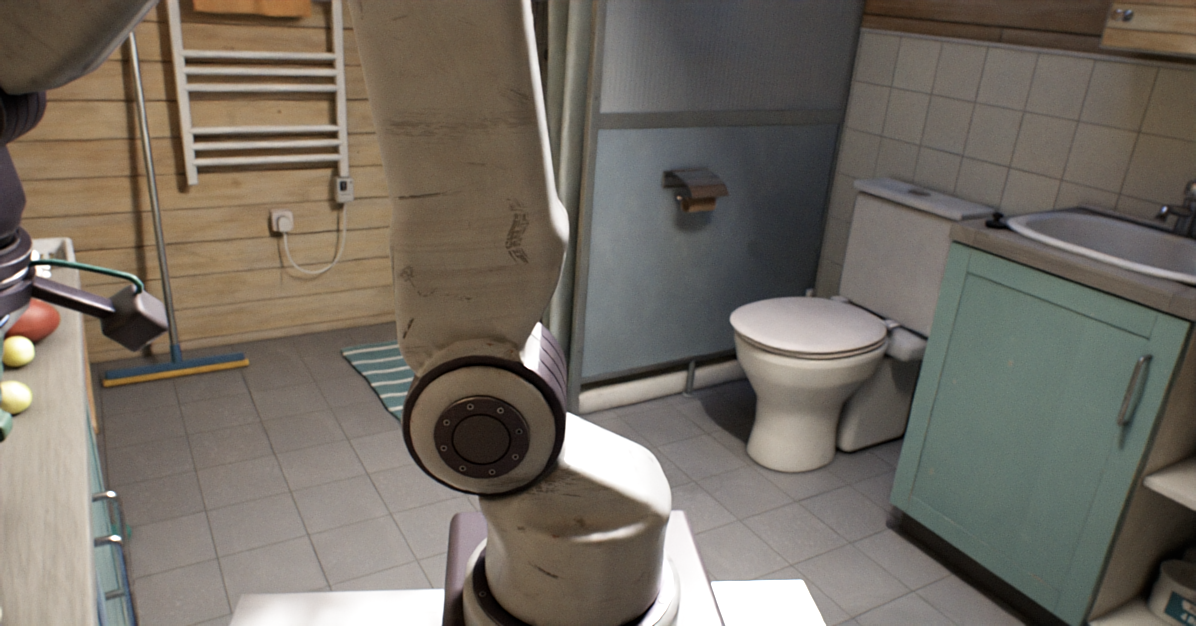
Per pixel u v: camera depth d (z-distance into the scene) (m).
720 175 2.555
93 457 1.264
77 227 2.577
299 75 2.674
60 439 0.809
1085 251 1.671
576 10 2.274
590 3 2.270
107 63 2.464
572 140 2.408
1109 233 1.928
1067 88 2.095
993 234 1.786
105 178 2.569
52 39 0.343
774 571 2.005
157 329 0.447
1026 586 1.833
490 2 0.338
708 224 2.601
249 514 2.061
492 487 0.410
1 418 0.497
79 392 0.895
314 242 2.968
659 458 2.444
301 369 2.804
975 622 1.889
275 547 1.954
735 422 2.681
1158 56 1.915
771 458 2.421
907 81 2.499
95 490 1.189
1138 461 1.590
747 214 2.669
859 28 2.620
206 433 2.391
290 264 2.953
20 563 0.645
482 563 0.479
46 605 0.607
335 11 2.656
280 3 2.561
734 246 2.691
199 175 2.699
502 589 0.440
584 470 0.421
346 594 0.788
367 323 3.183
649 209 2.464
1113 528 1.649
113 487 2.123
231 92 2.659
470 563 0.481
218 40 2.589
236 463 2.262
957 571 2.055
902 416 2.597
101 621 0.903
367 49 0.344
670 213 2.509
